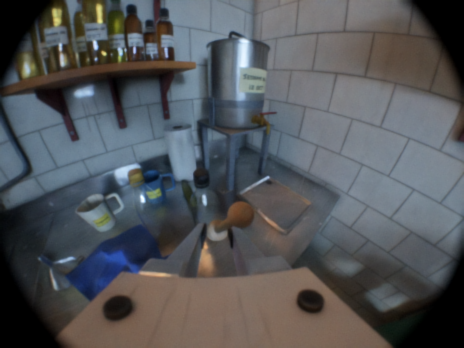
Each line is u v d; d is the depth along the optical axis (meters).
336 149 0.509
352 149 0.457
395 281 0.378
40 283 0.181
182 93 0.556
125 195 0.505
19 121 0.224
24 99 0.215
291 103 0.602
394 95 0.294
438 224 0.249
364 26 0.275
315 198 0.529
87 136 0.394
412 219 0.322
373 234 0.451
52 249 0.265
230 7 0.470
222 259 0.332
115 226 0.381
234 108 0.430
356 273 0.539
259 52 0.354
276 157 0.782
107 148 0.458
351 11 0.278
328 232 0.636
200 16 0.431
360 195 0.473
